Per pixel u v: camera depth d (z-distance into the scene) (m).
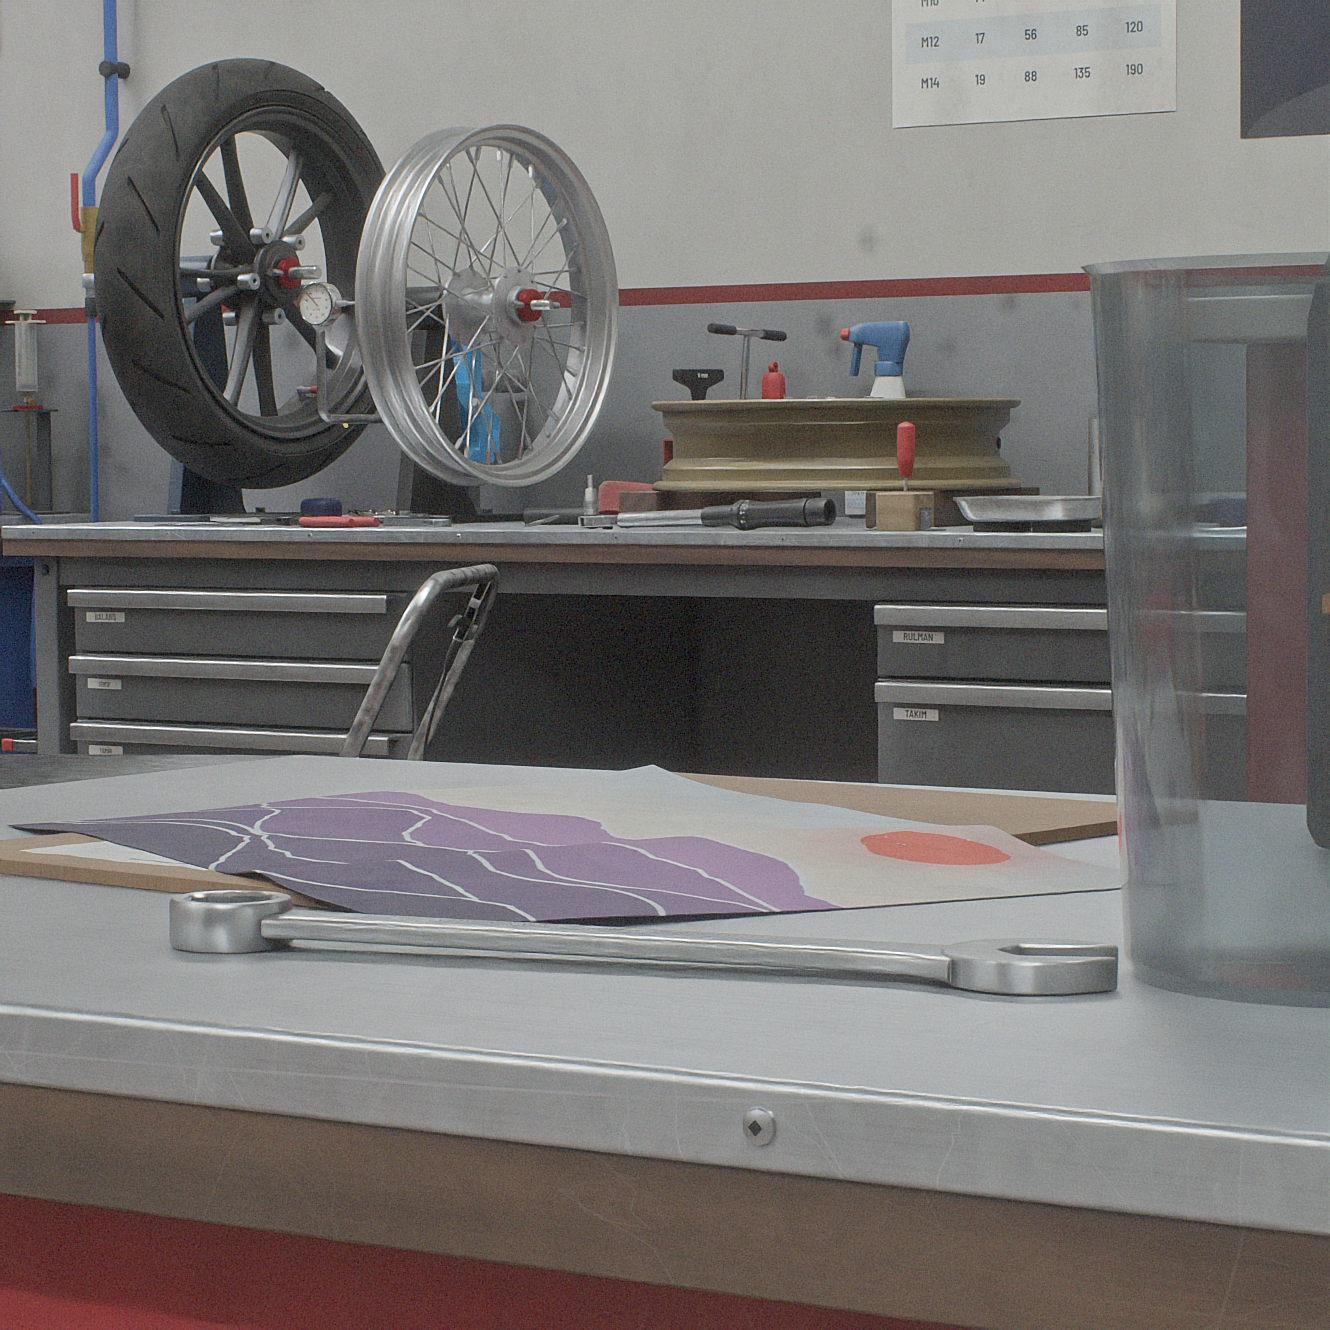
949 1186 0.650
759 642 5.341
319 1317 0.773
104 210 5.099
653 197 5.398
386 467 5.687
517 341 5.091
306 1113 0.727
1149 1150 0.628
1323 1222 0.611
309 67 5.725
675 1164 0.682
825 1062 0.686
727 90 5.320
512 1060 0.699
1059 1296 0.641
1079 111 5.019
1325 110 4.828
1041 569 4.332
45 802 1.195
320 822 1.067
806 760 5.310
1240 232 4.903
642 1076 0.683
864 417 4.611
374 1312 0.765
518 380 5.492
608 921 0.888
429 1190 0.713
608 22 5.423
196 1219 0.746
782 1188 0.670
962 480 4.660
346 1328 0.769
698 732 5.406
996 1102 0.645
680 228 5.375
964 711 4.391
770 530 4.547
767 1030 0.723
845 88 5.215
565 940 0.812
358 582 4.876
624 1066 0.687
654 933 0.811
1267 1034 0.713
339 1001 0.766
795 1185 0.668
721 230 5.338
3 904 0.932
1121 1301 0.634
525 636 5.040
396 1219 0.718
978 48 5.096
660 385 5.409
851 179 5.217
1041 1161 0.639
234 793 1.219
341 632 4.889
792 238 5.275
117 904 0.930
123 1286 0.802
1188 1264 0.627
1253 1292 0.621
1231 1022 0.728
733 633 5.364
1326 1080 0.662
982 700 4.348
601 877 0.939
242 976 0.803
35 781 4.235
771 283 5.298
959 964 0.771
